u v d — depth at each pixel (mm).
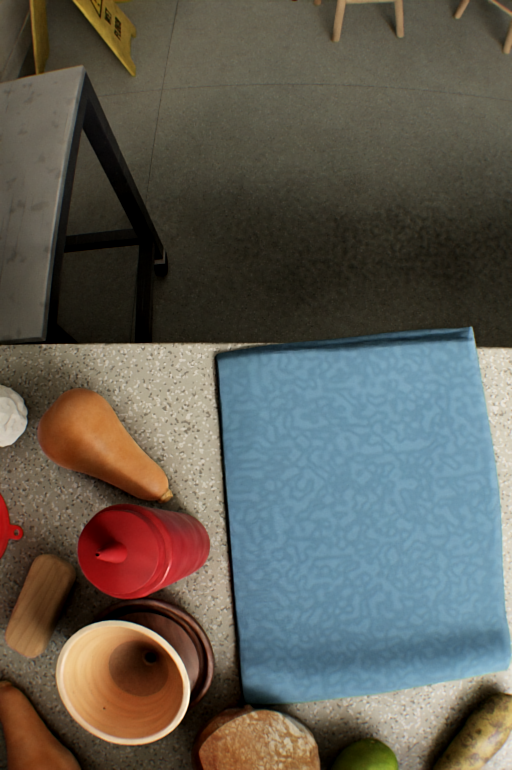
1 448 491
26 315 670
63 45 1797
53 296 705
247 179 1561
